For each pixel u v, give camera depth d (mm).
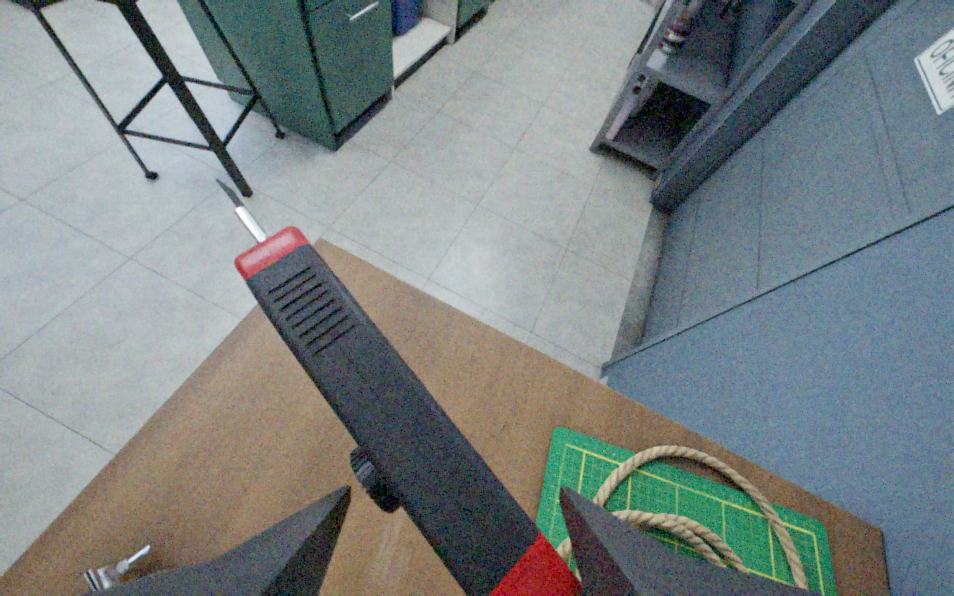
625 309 1387
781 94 1157
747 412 576
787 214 890
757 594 66
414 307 369
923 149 631
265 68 1260
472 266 1346
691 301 1120
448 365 347
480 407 334
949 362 368
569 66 2148
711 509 327
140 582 65
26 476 837
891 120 728
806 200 850
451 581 270
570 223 1545
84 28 1542
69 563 236
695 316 1057
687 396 737
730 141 1335
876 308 464
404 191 1454
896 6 882
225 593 63
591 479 320
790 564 314
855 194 723
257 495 272
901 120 705
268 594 65
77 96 1369
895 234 489
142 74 1482
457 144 1644
